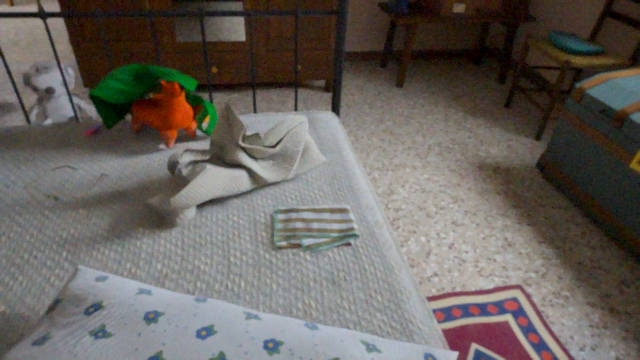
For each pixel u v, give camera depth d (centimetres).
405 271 77.3
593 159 171.0
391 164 206.6
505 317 134.4
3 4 421.1
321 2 236.6
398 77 281.6
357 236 82.2
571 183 182.8
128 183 96.5
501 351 124.5
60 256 76.5
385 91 279.3
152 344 49.4
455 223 172.0
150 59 238.4
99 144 108.2
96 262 75.3
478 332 129.5
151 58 238.2
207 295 71.5
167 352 48.5
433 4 266.0
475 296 141.1
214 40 239.0
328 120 123.9
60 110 221.0
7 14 111.8
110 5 219.1
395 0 263.6
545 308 138.6
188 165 89.7
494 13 259.3
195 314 53.6
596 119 168.2
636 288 147.1
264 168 95.1
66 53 315.0
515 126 244.8
